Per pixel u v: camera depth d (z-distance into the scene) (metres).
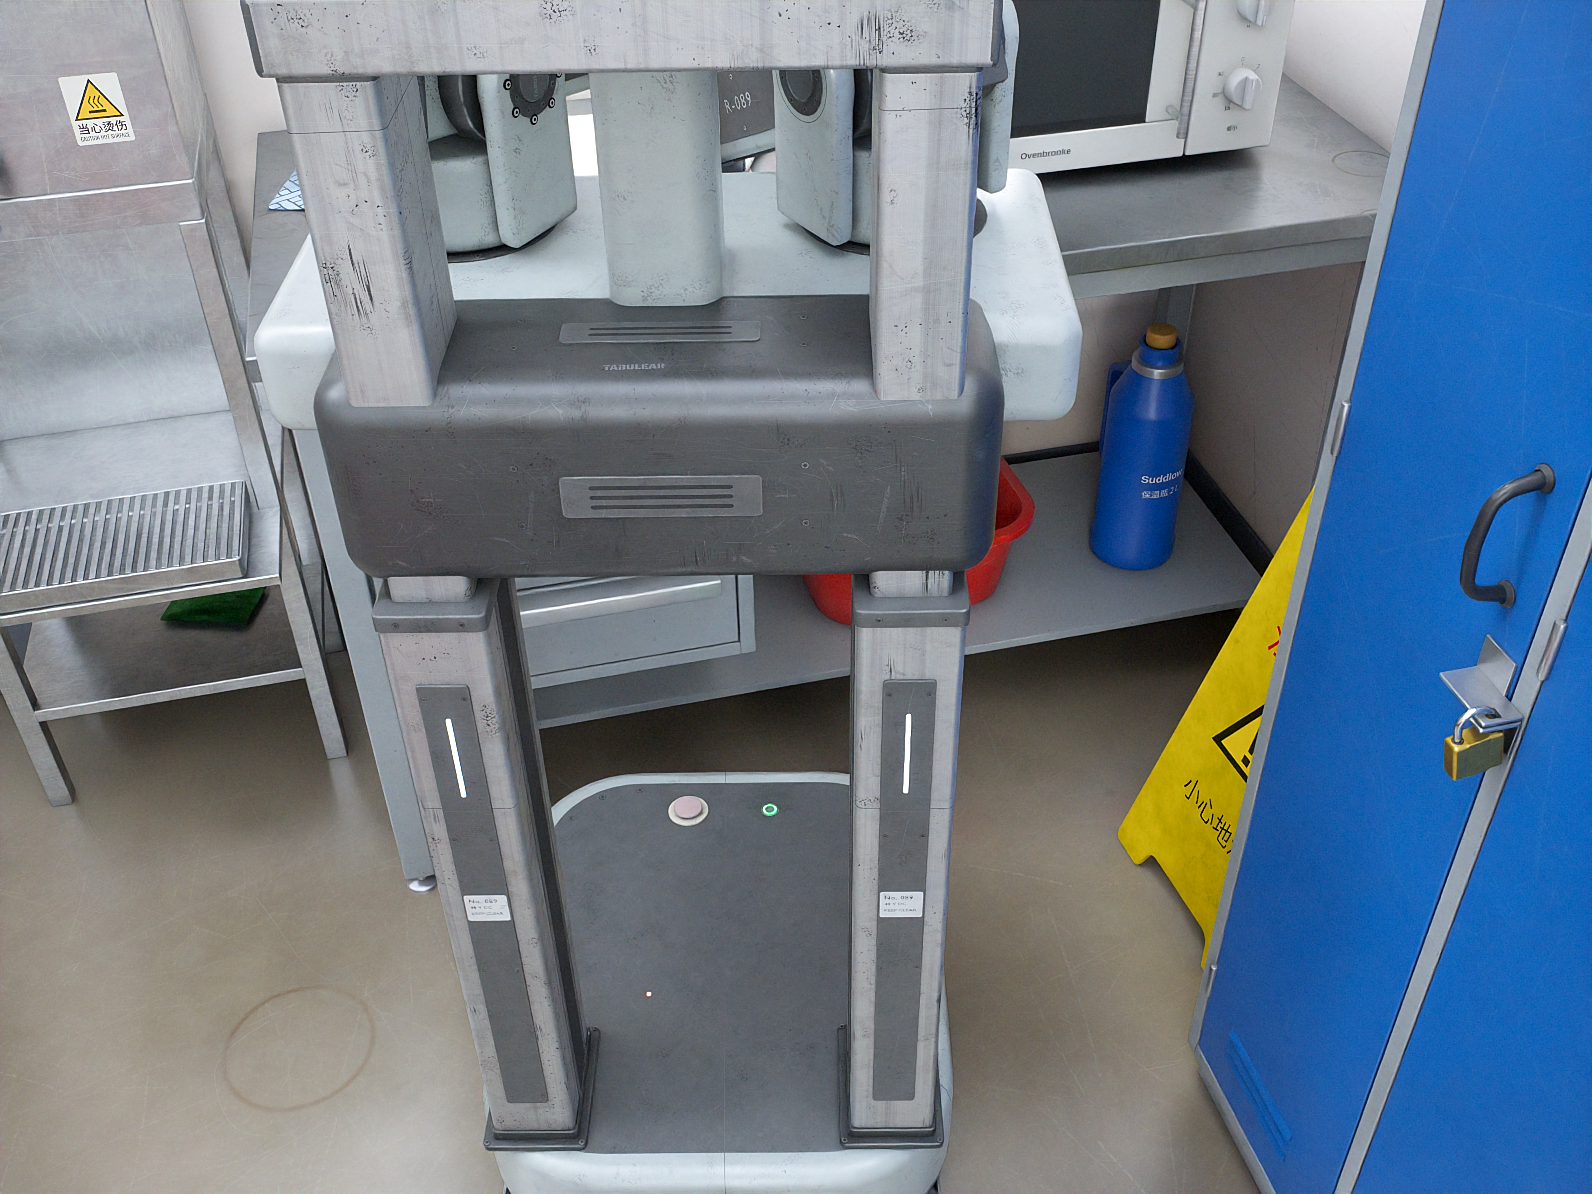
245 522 2.024
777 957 1.737
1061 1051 1.945
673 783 1.947
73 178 1.769
